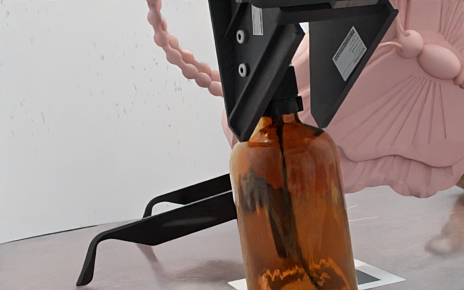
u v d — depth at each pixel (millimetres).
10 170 893
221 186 769
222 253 687
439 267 552
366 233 680
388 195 829
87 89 904
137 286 621
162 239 632
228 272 622
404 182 541
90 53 902
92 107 905
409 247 615
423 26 514
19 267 752
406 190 541
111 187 913
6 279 712
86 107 905
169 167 926
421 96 524
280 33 397
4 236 891
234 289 573
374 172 537
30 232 901
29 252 815
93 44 901
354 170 535
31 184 900
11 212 894
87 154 909
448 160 535
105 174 911
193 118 930
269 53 407
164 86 921
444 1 512
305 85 529
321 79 452
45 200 904
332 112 451
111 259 728
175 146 926
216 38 429
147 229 633
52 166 904
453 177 543
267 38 407
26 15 891
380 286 529
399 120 526
